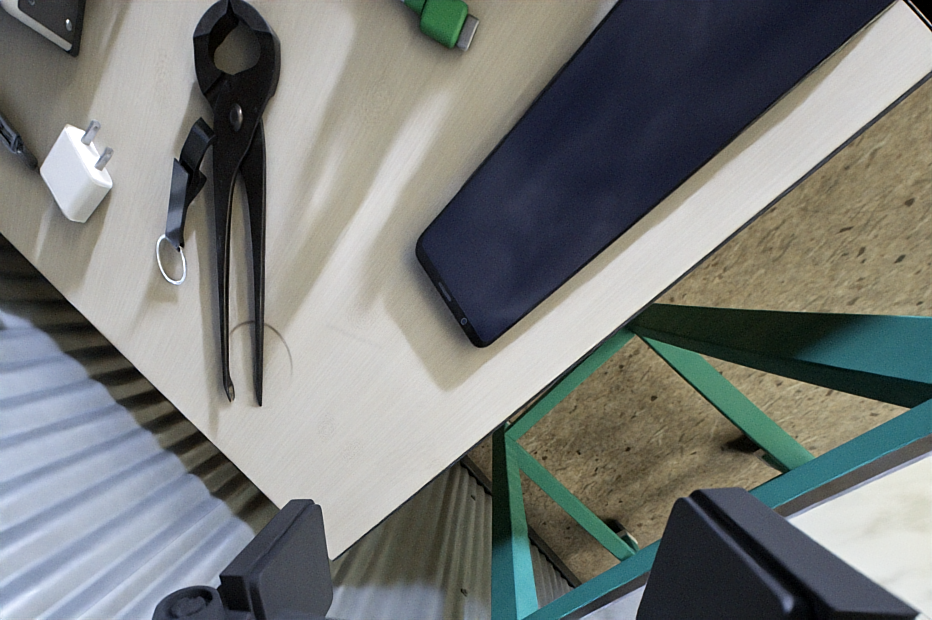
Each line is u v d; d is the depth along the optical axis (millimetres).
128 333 361
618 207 221
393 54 228
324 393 329
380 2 223
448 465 325
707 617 66
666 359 756
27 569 285
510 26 212
